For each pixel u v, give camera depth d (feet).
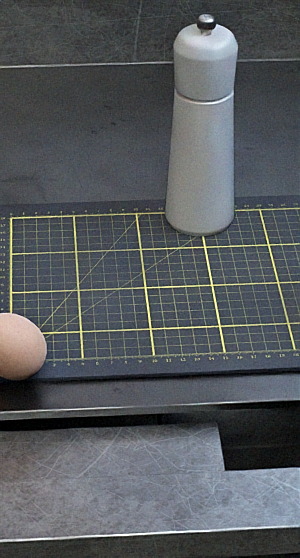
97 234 3.712
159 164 4.015
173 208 3.692
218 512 2.931
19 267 3.591
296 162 4.034
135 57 4.494
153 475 3.016
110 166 4.003
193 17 4.426
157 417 3.466
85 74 4.437
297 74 4.456
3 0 4.339
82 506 2.940
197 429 3.211
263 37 4.487
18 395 3.217
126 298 3.493
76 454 3.140
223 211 3.682
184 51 3.424
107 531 2.884
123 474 3.092
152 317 3.434
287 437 3.616
